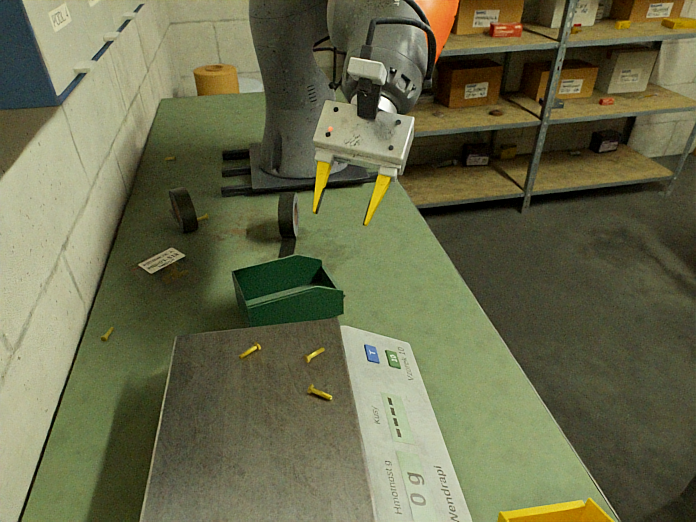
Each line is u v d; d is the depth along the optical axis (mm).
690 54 3025
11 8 386
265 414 544
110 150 1120
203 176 1273
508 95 2833
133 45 1504
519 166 3011
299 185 1172
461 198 2692
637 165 2997
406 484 512
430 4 578
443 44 620
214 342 636
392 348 696
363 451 506
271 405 554
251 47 2506
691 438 1626
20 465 590
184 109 1705
